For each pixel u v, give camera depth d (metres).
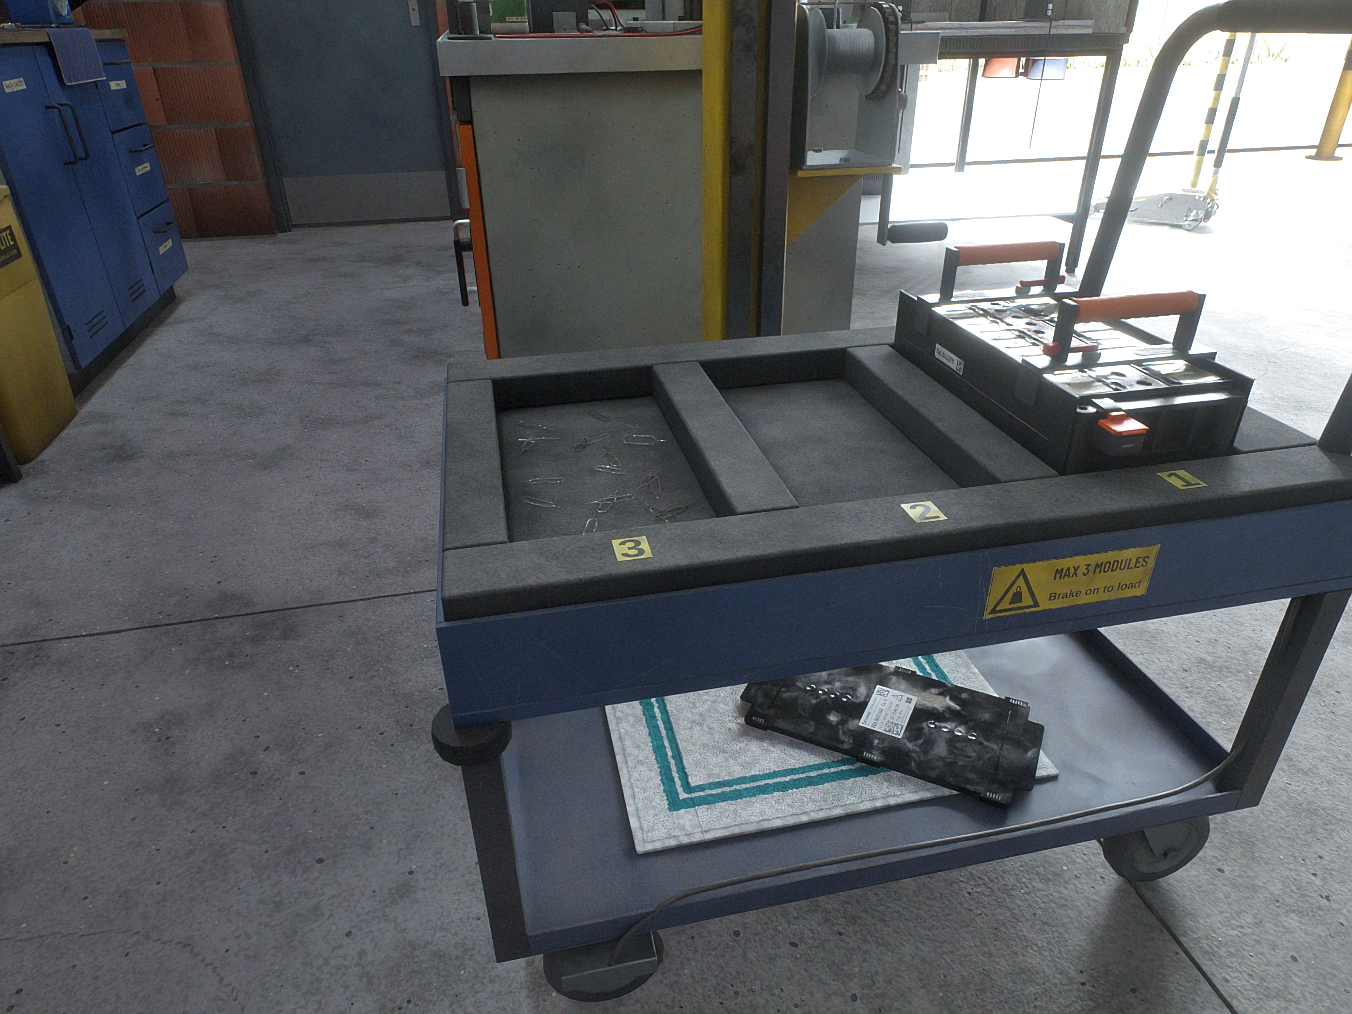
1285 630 0.833
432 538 1.761
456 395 0.927
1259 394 2.367
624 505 0.795
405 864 1.080
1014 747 0.991
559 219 1.465
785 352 1.035
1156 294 0.770
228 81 3.926
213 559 1.703
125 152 2.838
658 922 0.810
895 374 0.965
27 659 1.440
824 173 1.169
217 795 1.181
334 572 1.657
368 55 4.120
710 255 1.260
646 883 0.856
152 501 1.913
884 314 3.043
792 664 0.693
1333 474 0.745
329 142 4.256
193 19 3.794
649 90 1.401
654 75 1.392
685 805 0.935
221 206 4.155
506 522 0.747
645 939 0.839
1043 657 1.148
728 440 0.820
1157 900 1.024
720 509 0.750
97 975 0.959
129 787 1.195
